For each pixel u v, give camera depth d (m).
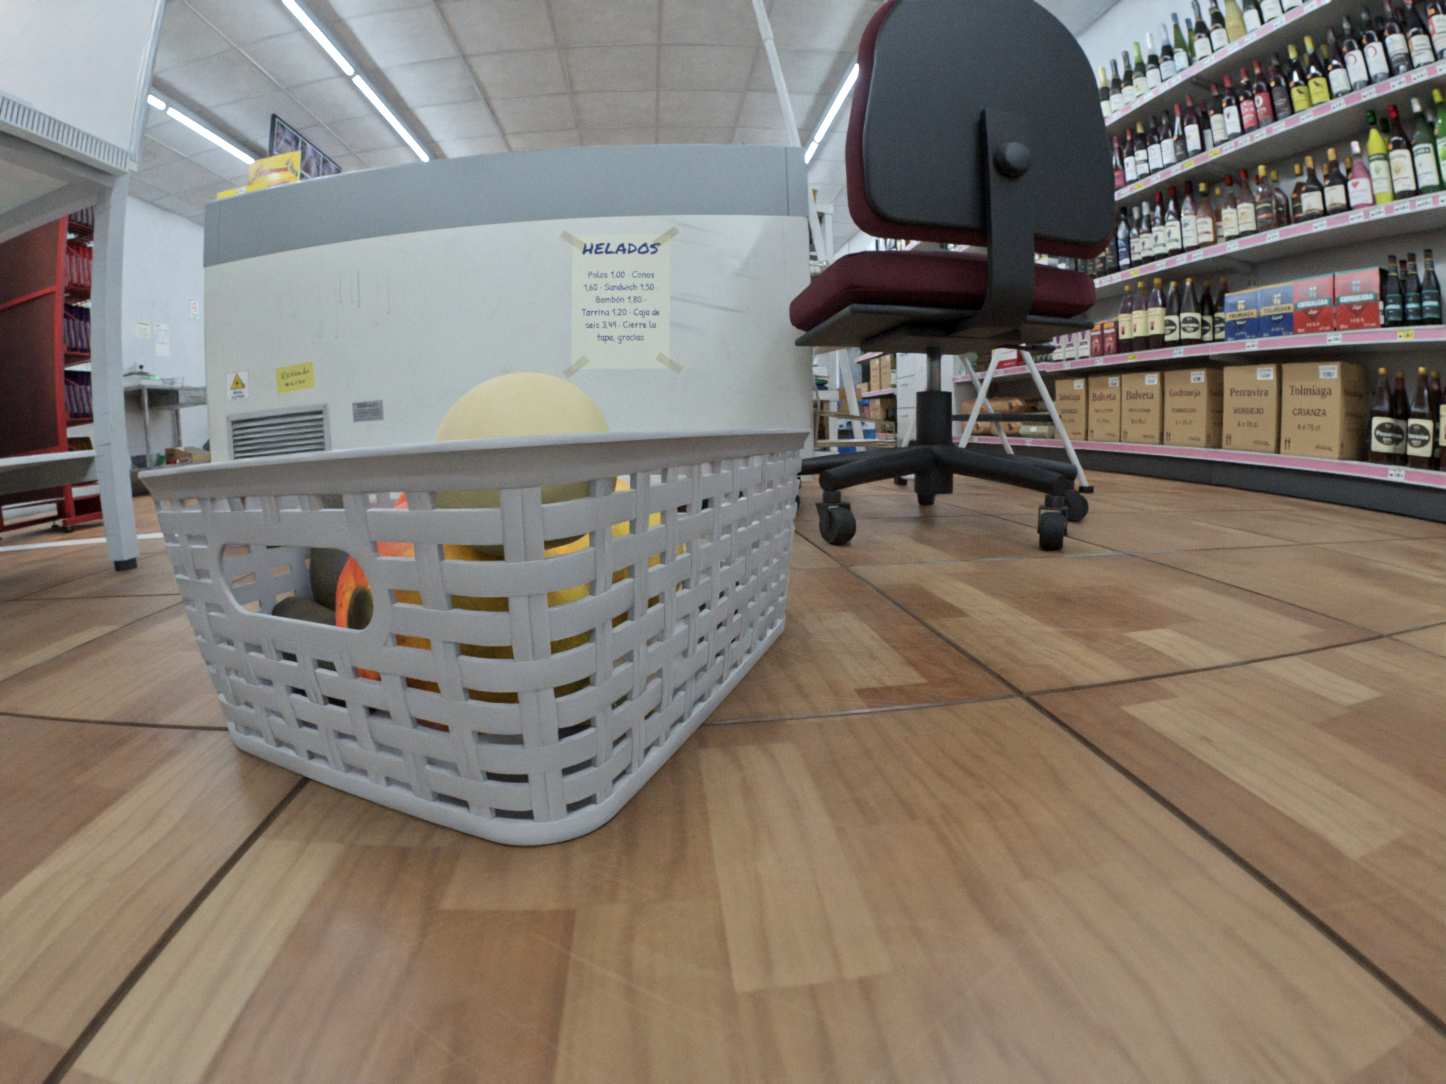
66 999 0.144
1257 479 1.910
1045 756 0.341
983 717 0.398
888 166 0.832
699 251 1.350
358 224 1.265
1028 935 0.209
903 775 0.335
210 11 2.134
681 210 1.328
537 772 0.268
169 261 4.556
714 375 1.406
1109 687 0.427
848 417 2.673
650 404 1.406
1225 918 0.195
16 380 1.668
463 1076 0.157
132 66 0.836
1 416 1.683
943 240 0.900
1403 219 1.183
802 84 3.833
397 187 1.258
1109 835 0.262
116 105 0.850
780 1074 0.162
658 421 1.415
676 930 0.228
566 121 4.276
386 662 0.270
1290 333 1.689
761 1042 0.175
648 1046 0.174
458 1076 0.157
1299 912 0.187
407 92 3.518
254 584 0.406
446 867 0.262
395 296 1.308
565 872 0.263
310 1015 0.171
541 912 0.236
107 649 0.540
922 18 0.764
